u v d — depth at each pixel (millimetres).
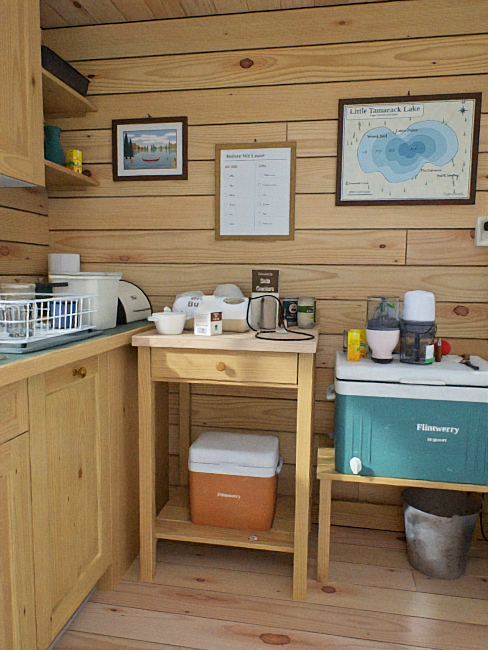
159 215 2181
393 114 1962
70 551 1420
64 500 1378
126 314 1924
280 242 2101
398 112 1958
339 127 1994
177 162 2135
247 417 2207
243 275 2143
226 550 1980
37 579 1256
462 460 1635
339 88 1995
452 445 1634
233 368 1632
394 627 1558
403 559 1933
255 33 2030
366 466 1694
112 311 1774
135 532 1908
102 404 1592
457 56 1908
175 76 2105
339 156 2006
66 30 2168
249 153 2077
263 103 2053
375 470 1690
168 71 2108
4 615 1131
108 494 1657
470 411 1611
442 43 1912
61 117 2197
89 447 1515
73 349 1321
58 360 1248
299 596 1680
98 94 2178
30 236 2144
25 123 1576
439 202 1958
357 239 2044
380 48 1953
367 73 1971
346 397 1678
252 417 2203
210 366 1646
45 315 1987
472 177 1927
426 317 1669
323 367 2140
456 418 1622
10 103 1492
